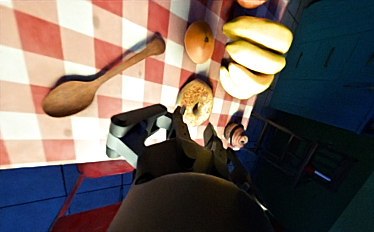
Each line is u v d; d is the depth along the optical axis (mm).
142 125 70
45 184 760
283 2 273
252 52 182
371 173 1098
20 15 118
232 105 308
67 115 149
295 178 915
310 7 1297
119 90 178
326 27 1171
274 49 206
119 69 155
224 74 234
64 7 129
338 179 1032
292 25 1380
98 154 194
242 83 221
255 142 1891
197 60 189
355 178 1178
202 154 86
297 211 1592
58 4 126
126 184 1038
